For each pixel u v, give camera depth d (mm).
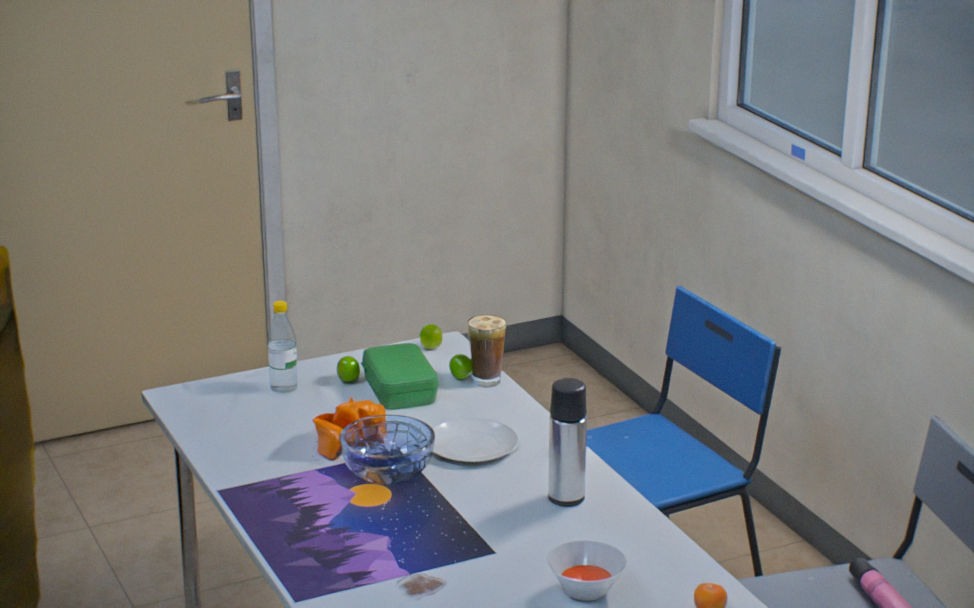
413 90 5756
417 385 4228
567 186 6098
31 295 5474
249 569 5002
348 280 5904
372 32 5627
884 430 4717
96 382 5665
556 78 5959
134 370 5704
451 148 5888
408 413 4227
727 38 5115
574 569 3564
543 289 6237
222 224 5649
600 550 3576
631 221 5740
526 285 6201
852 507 4909
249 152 5601
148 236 5561
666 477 4512
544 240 6166
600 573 3551
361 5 5579
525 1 5810
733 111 5150
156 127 5447
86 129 5361
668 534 3738
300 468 3988
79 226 5459
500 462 4013
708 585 3482
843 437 4889
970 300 4321
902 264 4530
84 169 5402
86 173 5408
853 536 4929
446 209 5962
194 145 5518
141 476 5473
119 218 5502
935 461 4030
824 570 4127
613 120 5735
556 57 5931
